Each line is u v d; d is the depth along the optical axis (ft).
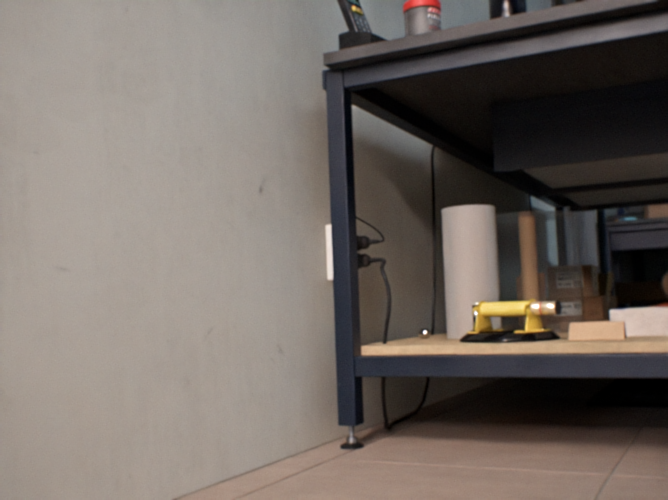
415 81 5.520
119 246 3.577
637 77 5.628
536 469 4.168
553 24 4.490
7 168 3.042
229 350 4.308
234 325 4.367
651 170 6.739
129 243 3.639
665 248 17.834
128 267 3.622
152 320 3.748
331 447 5.072
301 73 5.281
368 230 6.110
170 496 3.782
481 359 4.646
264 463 4.550
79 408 3.294
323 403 5.252
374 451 4.872
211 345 4.161
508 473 4.095
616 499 3.479
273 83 4.935
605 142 5.840
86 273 3.381
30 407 3.065
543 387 8.177
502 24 4.561
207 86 4.286
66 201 3.305
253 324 4.543
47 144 3.232
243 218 4.522
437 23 5.040
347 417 5.002
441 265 7.631
